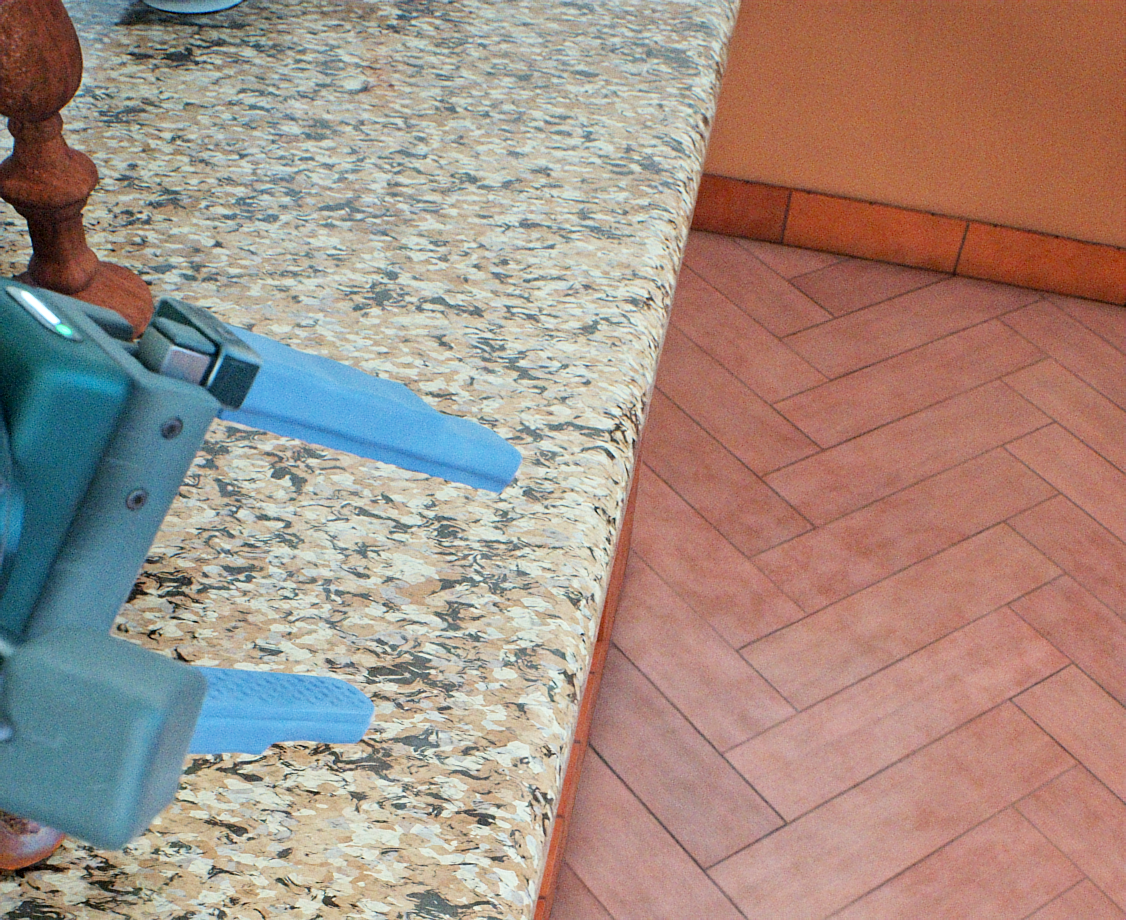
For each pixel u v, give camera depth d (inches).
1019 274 96.90
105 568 10.76
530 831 21.13
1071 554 81.02
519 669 22.72
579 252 30.10
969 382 90.16
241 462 25.09
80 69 23.50
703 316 91.72
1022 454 86.18
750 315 92.30
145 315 27.06
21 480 9.59
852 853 66.69
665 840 66.13
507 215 30.75
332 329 27.68
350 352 27.29
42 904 19.32
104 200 29.82
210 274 28.47
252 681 14.25
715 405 86.13
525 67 35.05
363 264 29.13
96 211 29.55
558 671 22.94
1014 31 85.03
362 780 21.11
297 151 31.66
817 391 87.98
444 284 28.94
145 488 10.54
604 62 35.60
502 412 26.58
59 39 22.77
